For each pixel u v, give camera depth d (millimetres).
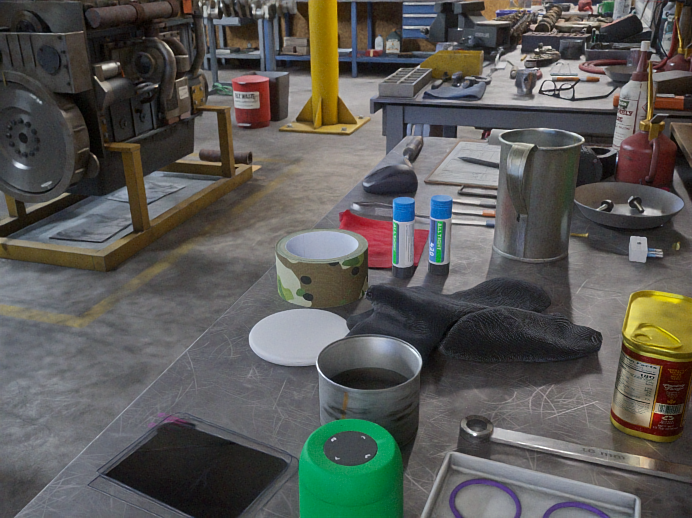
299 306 749
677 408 514
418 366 533
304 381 614
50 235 3455
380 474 383
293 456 521
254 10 6699
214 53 7092
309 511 397
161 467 512
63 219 3672
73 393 2173
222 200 3926
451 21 2678
